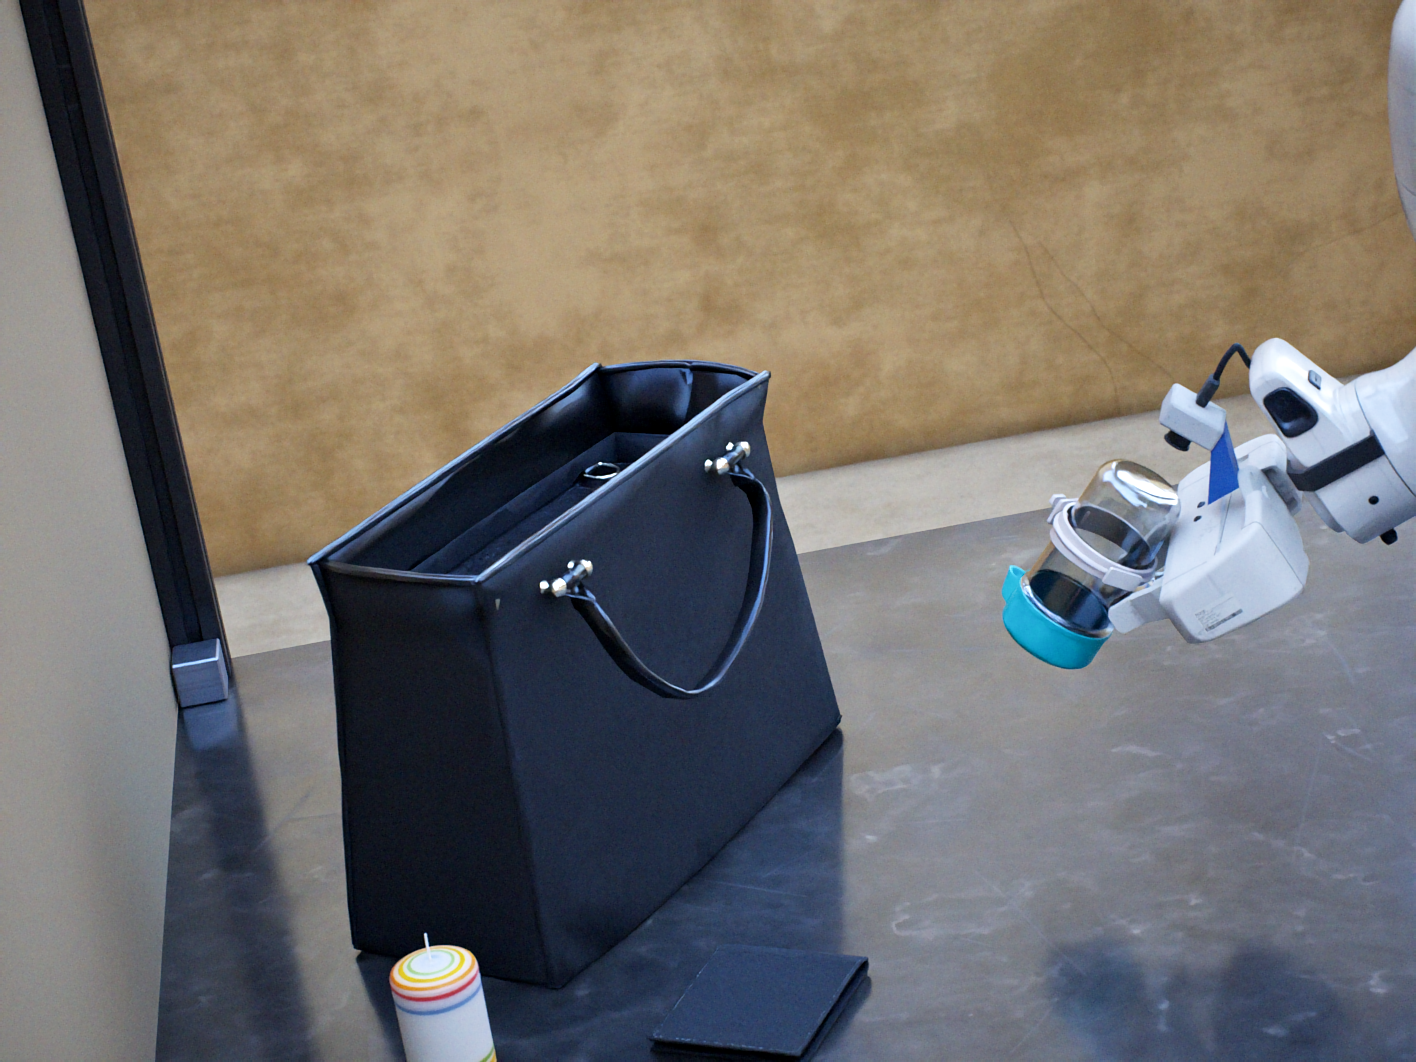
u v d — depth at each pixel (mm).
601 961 1774
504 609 1693
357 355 4787
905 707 2042
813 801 1927
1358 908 1709
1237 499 1766
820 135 4750
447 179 4698
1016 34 4730
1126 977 1675
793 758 1962
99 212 2114
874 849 1856
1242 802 1845
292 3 4562
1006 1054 1620
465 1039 1648
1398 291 4982
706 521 1869
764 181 4767
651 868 1812
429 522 1830
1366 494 1696
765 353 4877
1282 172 4876
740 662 1901
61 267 2004
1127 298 4923
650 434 1983
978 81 4751
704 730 1861
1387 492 1694
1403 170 1571
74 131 2090
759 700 1921
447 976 1638
